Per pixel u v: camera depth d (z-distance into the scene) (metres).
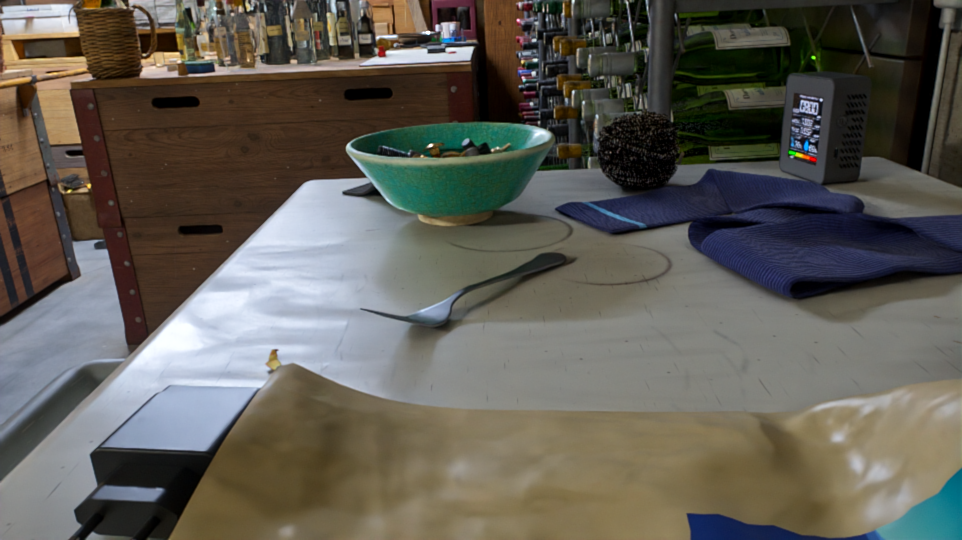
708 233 0.501
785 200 0.537
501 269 0.469
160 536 0.229
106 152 2.266
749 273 0.422
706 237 0.497
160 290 2.427
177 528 0.220
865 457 0.245
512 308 0.408
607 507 0.232
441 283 0.450
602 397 0.313
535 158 0.532
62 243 3.067
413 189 0.524
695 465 0.246
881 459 0.238
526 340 0.369
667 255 0.480
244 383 0.339
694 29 1.114
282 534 0.223
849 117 0.611
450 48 2.864
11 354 2.459
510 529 0.230
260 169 2.284
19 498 0.264
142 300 2.439
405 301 0.425
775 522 0.224
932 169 0.828
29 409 0.368
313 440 0.259
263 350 0.371
